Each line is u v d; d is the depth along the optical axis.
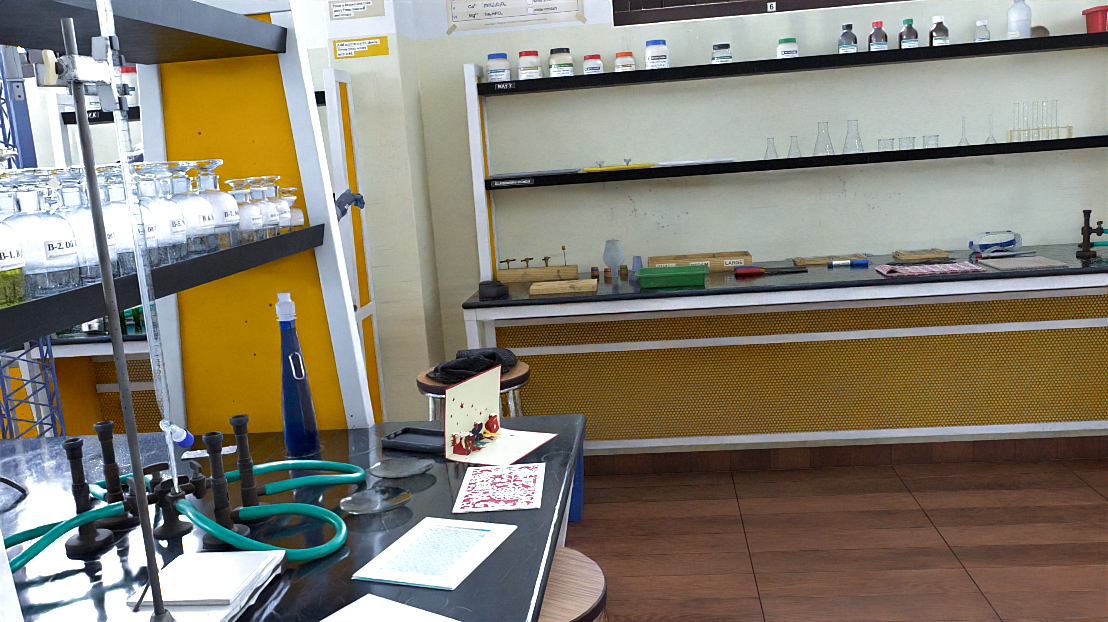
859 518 3.179
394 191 3.390
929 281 2.935
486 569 1.122
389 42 3.298
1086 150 3.374
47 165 3.757
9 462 1.697
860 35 3.378
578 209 3.585
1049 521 3.048
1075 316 3.251
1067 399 3.304
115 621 1.008
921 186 3.450
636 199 3.558
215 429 1.784
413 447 1.583
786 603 2.649
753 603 2.663
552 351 3.443
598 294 3.059
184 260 1.181
